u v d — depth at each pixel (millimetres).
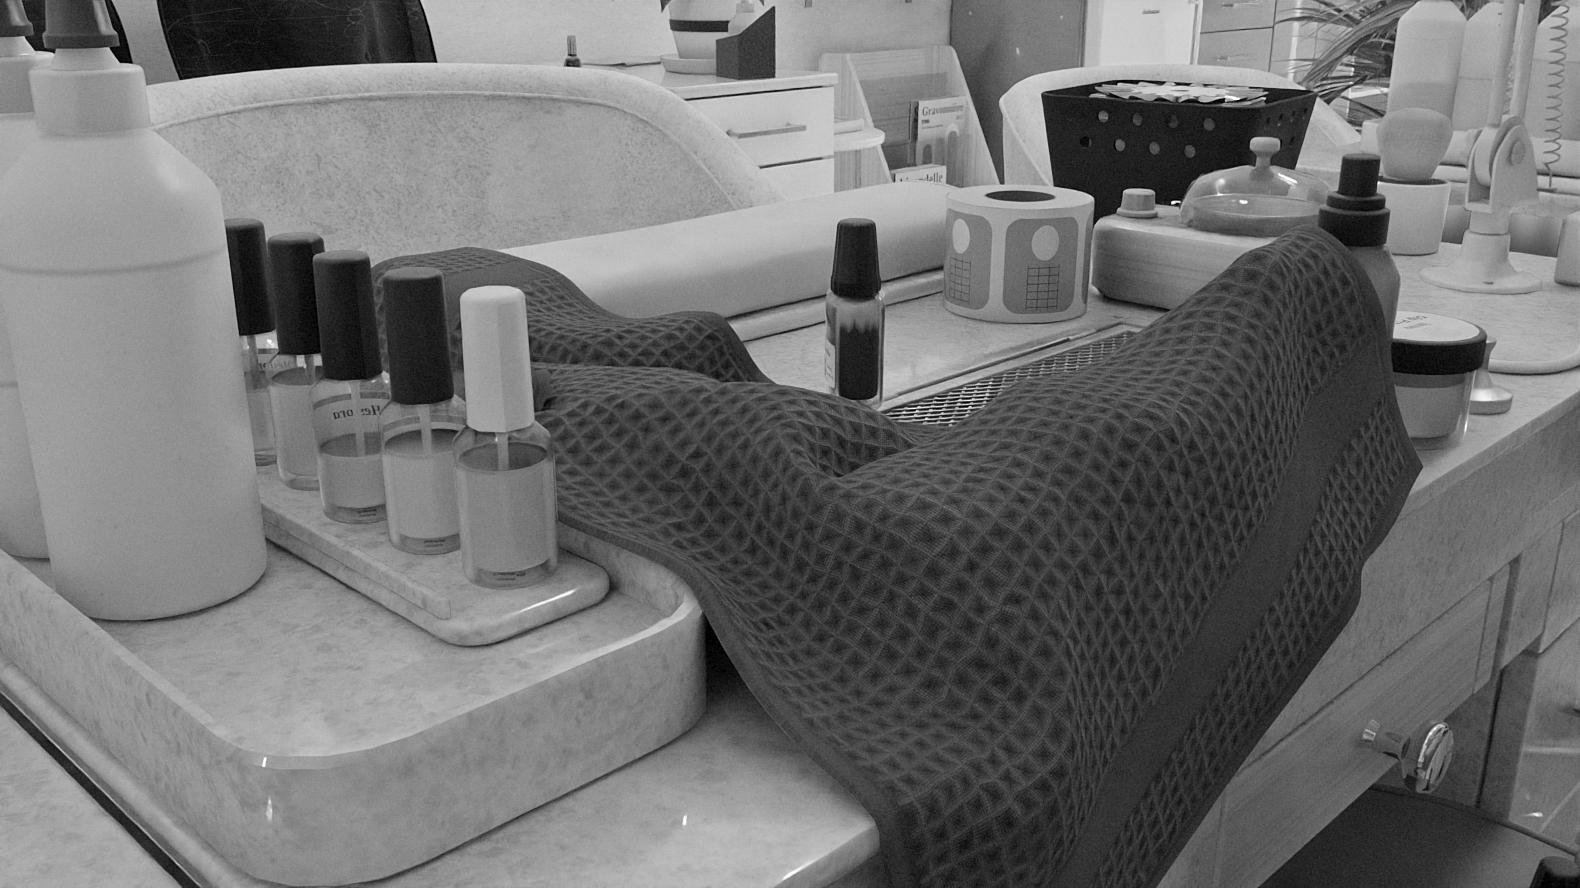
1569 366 697
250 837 312
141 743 345
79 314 362
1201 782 454
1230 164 915
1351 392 508
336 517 446
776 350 729
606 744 354
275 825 309
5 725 380
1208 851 513
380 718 345
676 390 452
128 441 375
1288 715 537
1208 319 464
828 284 786
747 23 2790
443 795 321
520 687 333
